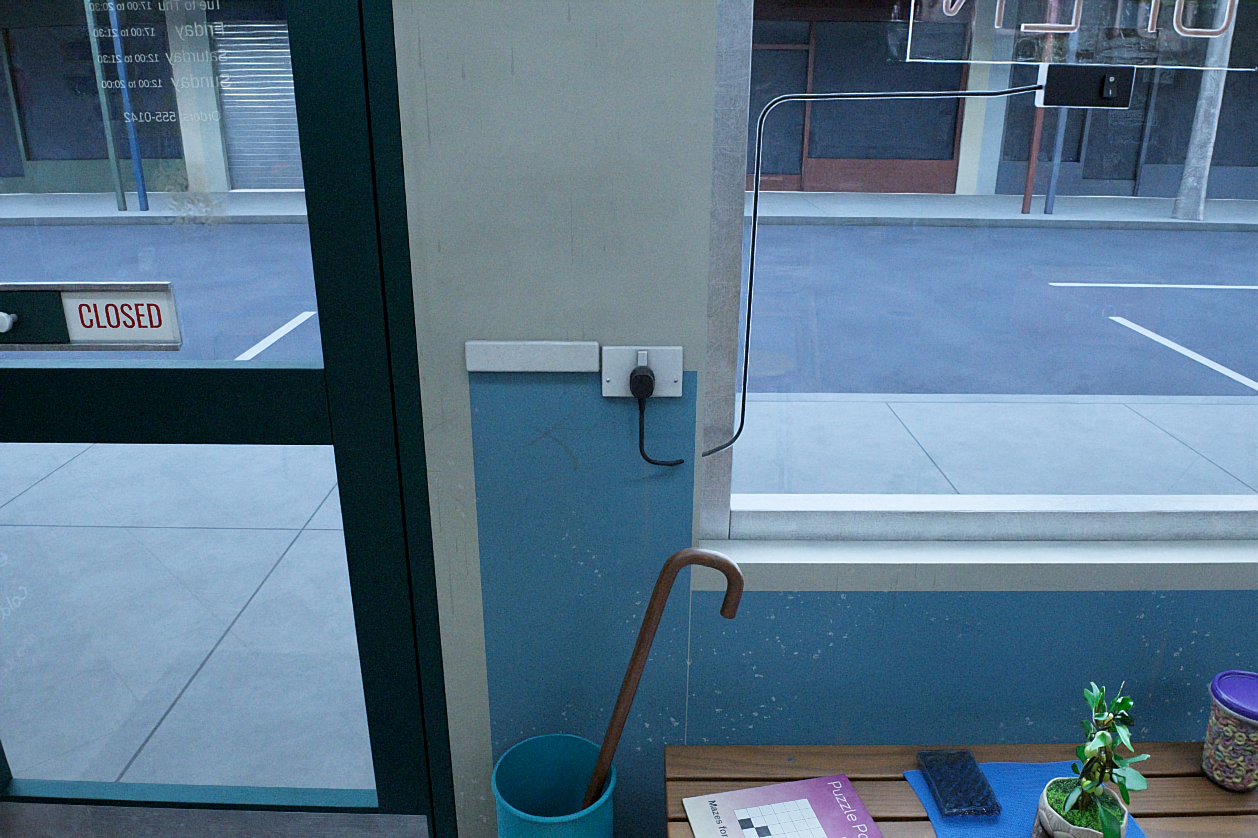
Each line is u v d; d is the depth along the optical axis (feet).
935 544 4.733
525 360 4.141
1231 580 4.574
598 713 4.876
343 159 3.885
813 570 4.563
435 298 4.090
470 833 5.183
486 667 4.778
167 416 4.305
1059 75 3.795
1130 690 4.812
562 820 4.168
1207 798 4.295
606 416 4.281
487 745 4.959
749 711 4.866
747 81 3.983
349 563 4.575
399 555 4.556
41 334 4.178
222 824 5.186
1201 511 4.703
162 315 4.168
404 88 3.776
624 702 4.254
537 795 4.832
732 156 4.095
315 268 4.051
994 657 4.739
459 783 5.054
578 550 4.530
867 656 4.739
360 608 4.667
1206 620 4.657
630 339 4.151
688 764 4.563
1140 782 3.648
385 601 4.651
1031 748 4.659
